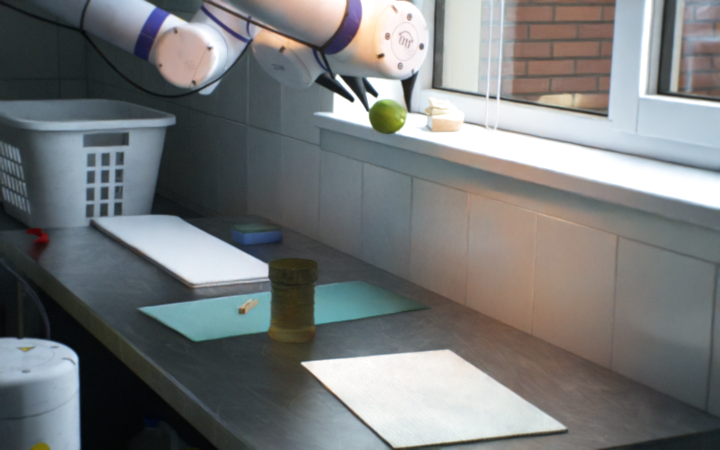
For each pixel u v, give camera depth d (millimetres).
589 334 1927
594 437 1607
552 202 1993
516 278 2090
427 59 2680
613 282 1867
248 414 1664
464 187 2221
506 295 2120
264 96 2972
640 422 1666
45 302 2941
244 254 2587
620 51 2062
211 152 3311
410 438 1577
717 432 1652
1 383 1278
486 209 2156
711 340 1698
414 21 1650
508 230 2101
